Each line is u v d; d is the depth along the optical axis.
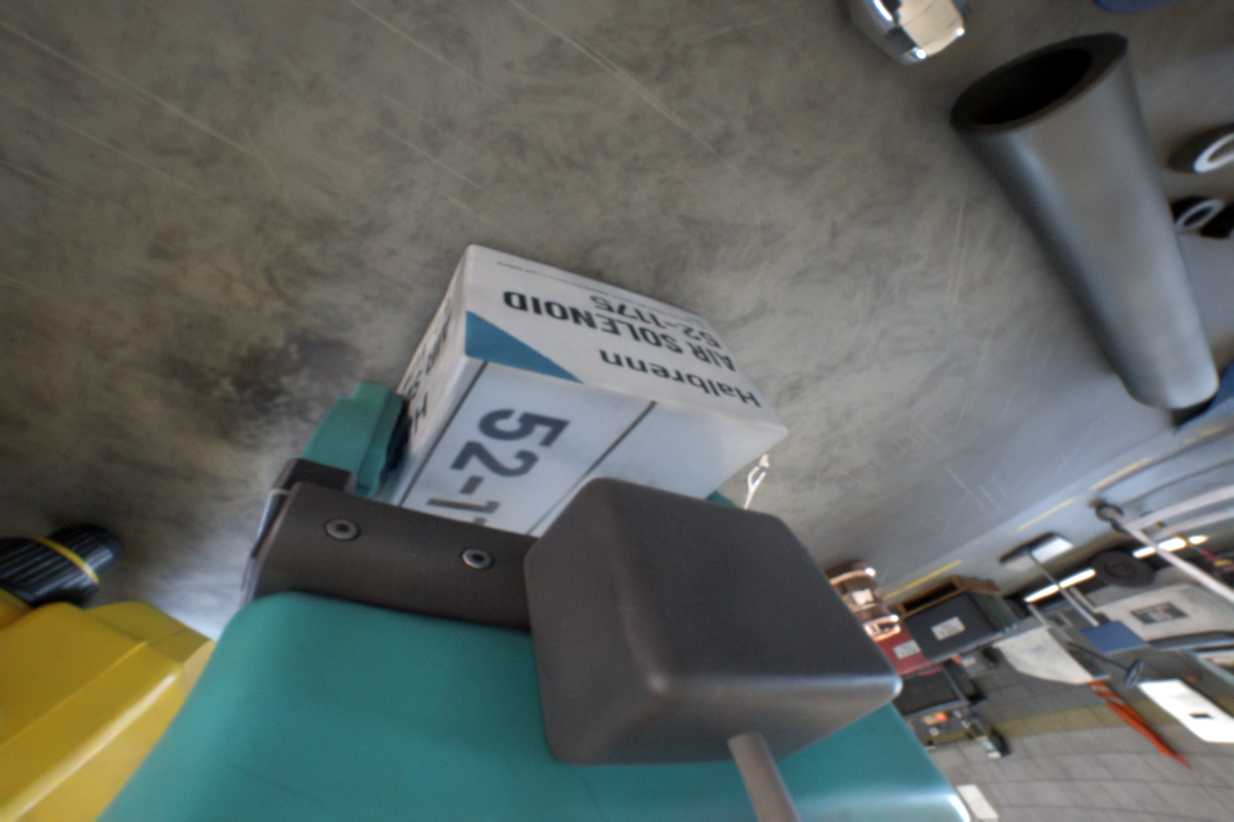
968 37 0.104
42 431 0.148
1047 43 0.107
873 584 0.322
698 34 0.098
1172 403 0.204
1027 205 0.122
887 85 0.111
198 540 0.207
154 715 0.130
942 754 5.980
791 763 0.051
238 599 0.256
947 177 0.132
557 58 0.099
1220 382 0.255
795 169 0.126
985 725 5.812
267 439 0.167
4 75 0.084
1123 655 5.247
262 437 0.166
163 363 0.138
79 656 0.119
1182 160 0.134
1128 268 0.129
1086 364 0.214
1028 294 0.172
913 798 0.053
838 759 0.054
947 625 3.047
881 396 0.202
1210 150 0.130
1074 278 0.145
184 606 0.257
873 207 0.137
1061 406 0.238
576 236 0.132
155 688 0.122
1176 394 0.196
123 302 0.121
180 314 0.128
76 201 0.100
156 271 0.117
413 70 0.096
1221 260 0.176
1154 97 0.121
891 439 0.227
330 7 0.084
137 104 0.089
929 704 6.400
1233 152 0.132
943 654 2.961
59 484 0.168
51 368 0.131
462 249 0.130
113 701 0.117
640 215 0.131
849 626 0.052
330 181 0.111
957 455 0.252
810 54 0.104
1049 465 0.291
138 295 0.121
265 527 0.069
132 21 0.081
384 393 0.114
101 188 0.099
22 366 0.129
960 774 5.768
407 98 0.100
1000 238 0.151
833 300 0.161
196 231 0.112
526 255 0.134
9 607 0.141
